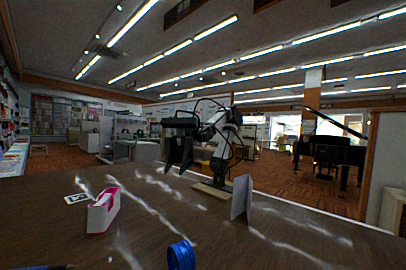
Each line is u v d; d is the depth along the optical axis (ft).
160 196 2.147
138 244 1.241
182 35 13.246
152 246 1.229
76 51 17.355
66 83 27.724
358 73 18.623
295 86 24.819
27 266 0.996
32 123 25.260
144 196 2.116
